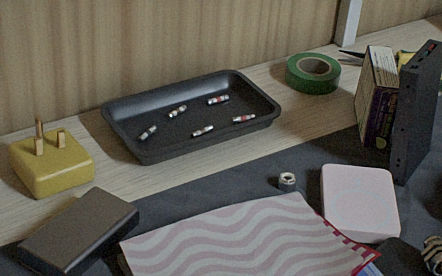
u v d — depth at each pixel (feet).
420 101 2.294
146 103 2.630
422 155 2.504
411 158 2.394
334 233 2.145
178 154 2.443
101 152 2.464
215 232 2.111
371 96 2.485
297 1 2.921
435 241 2.024
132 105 2.603
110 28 2.520
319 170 2.462
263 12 2.856
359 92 2.694
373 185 2.343
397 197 2.380
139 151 2.364
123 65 2.632
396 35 3.241
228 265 2.032
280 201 2.225
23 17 2.325
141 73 2.694
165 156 2.409
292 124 2.663
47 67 2.468
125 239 2.151
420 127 2.380
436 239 2.053
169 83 2.791
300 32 3.022
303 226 2.171
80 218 2.101
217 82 2.763
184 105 2.653
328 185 2.328
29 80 2.458
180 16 2.652
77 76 2.551
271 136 2.598
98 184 2.337
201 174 2.409
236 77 2.770
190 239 2.087
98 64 2.572
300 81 2.808
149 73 2.714
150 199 2.294
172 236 2.083
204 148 2.518
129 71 2.660
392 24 3.307
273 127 2.641
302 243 2.118
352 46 3.138
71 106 2.605
